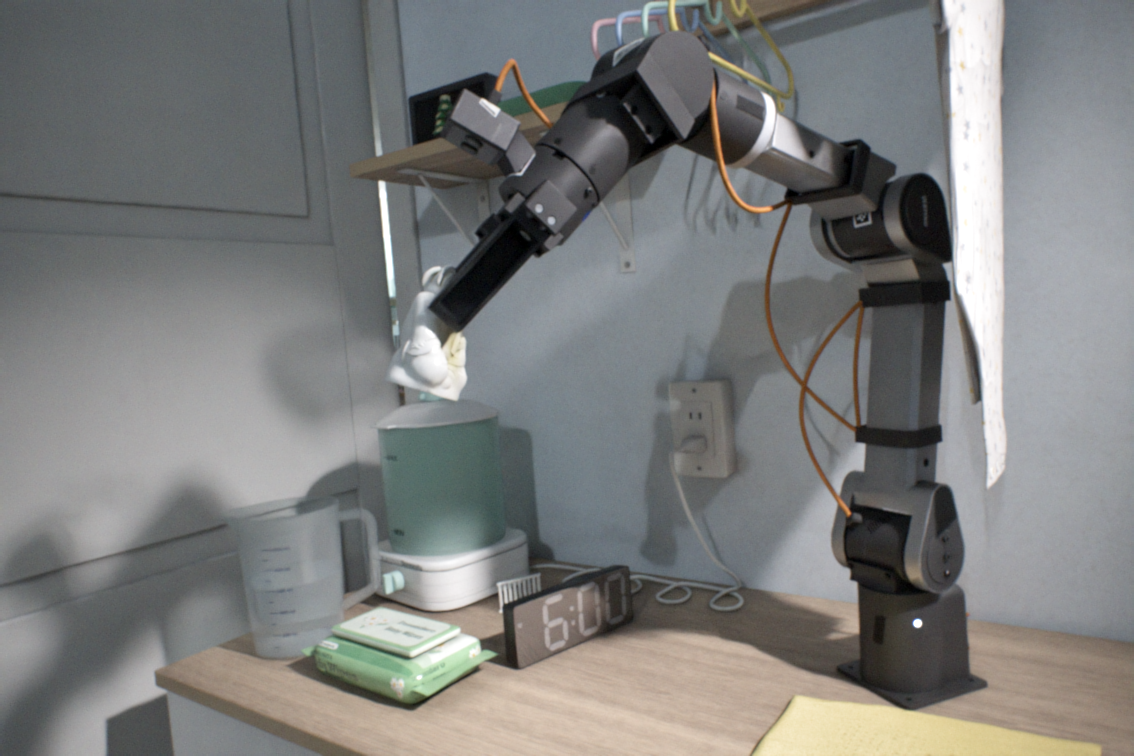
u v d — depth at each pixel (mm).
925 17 794
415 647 738
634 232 1017
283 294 1129
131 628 951
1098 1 711
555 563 1124
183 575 1004
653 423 1031
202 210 1040
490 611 953
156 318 982
